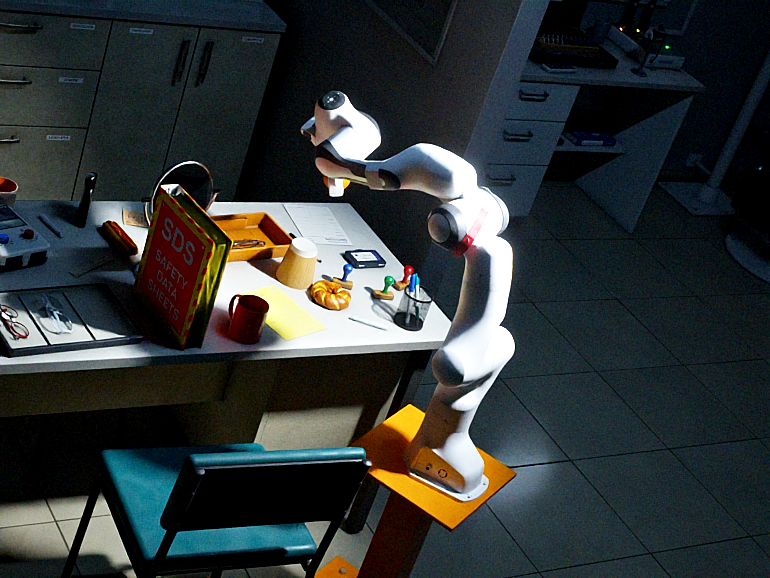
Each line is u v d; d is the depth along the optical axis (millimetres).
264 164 5511
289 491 3202
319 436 4097
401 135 4740
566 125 6628
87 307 3510
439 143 4565
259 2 5316
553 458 4941
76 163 5141
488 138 4464
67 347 3334
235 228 4053
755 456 5350
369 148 3563
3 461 4097
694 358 5853
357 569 4140
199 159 5387
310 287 3919
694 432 5364
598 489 4864
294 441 4059
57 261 3653
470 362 3353
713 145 7378
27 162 5044
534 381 5329
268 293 3823
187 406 4323
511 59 4321
